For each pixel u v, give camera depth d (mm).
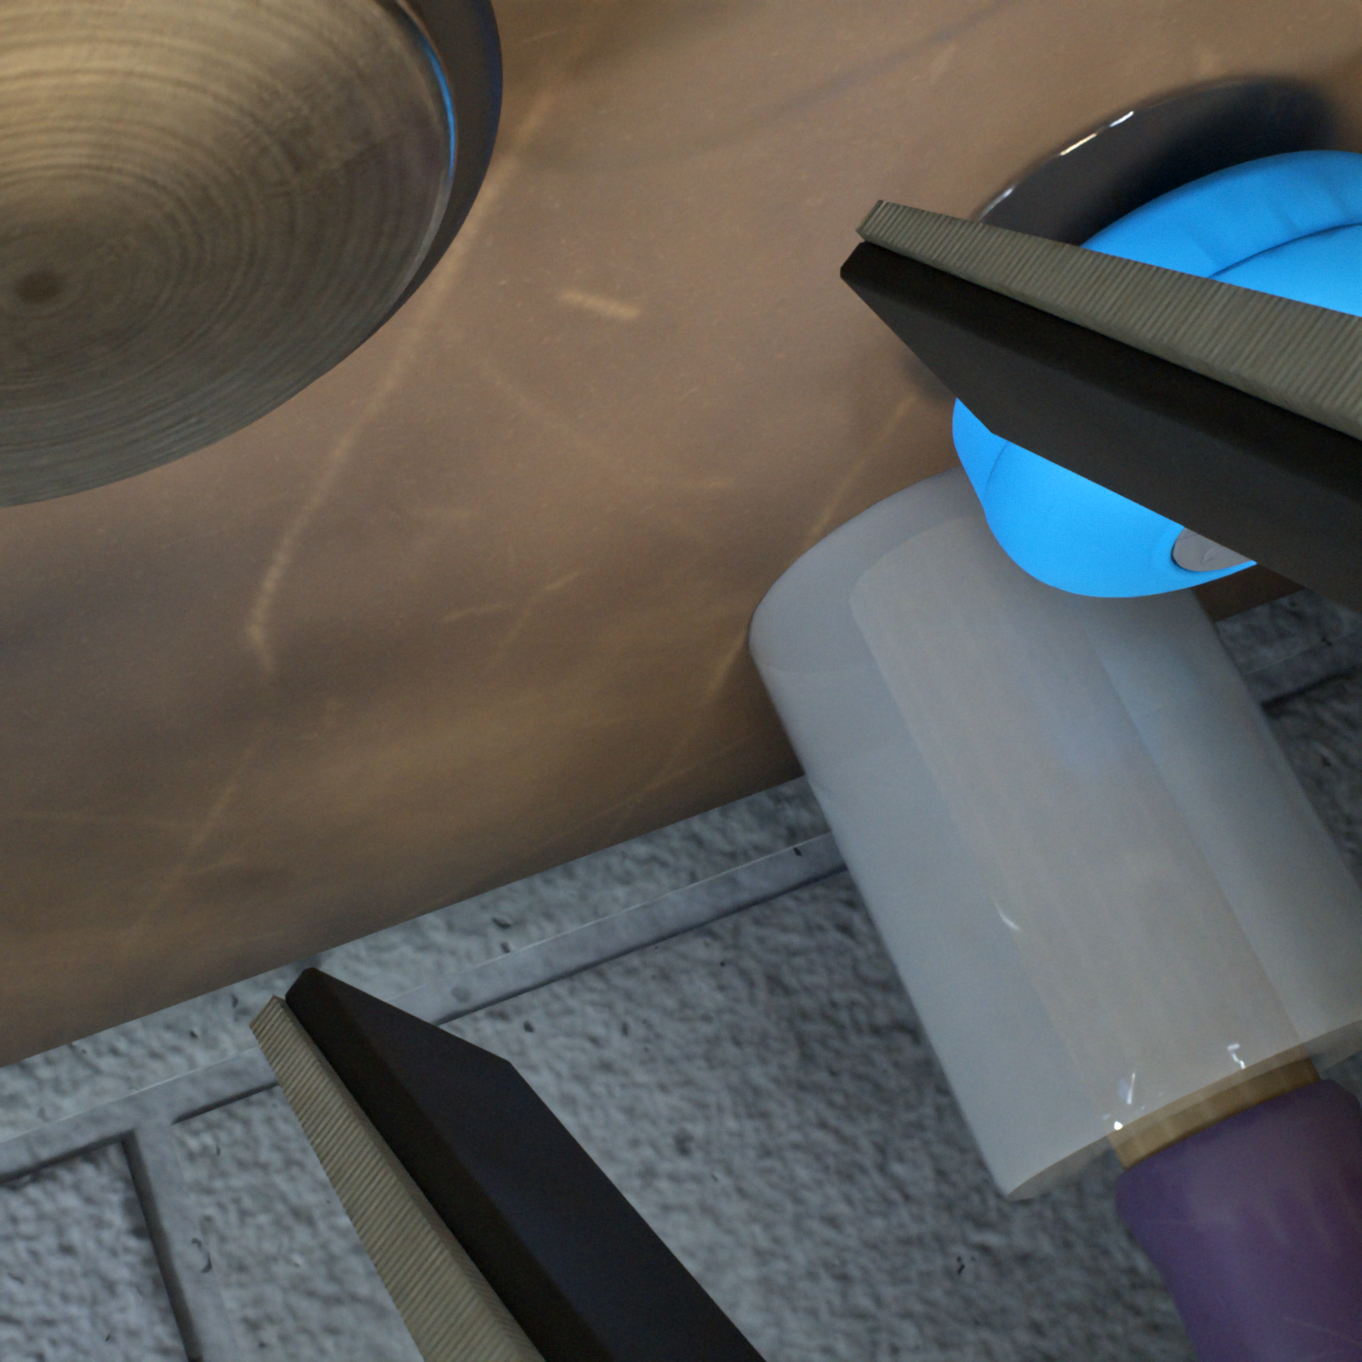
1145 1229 357
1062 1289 468
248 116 168
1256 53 291
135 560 298
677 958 501
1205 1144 347
